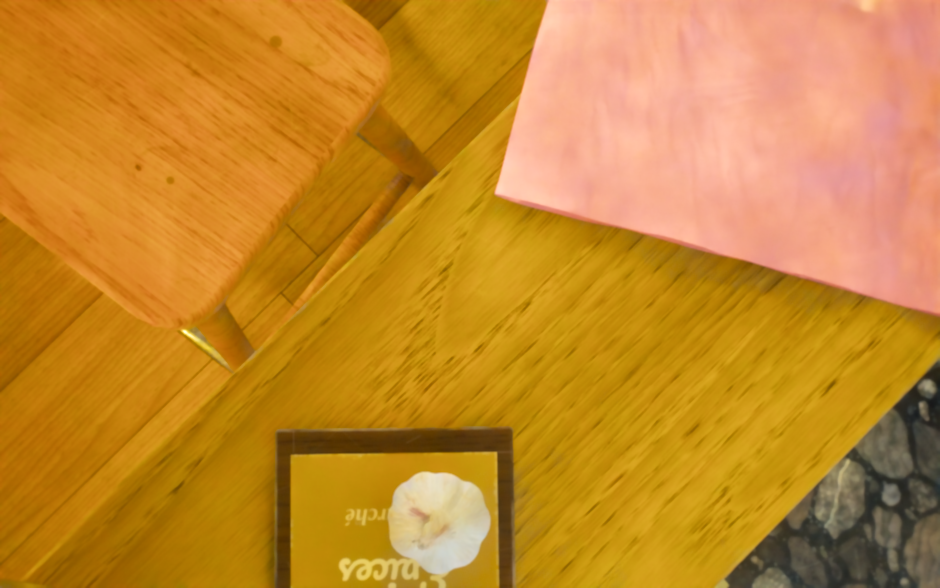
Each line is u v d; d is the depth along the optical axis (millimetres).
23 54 1254
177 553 827
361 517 817
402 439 822
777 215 840
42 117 1248
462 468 820
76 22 1257
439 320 840
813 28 852
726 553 828
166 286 1234
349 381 837
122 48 1254
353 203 2031
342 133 1248
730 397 836
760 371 838
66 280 2019
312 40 1256
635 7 854
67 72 1252
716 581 826
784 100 849
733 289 843
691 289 843
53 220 1239
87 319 2014
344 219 2029
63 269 2020
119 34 1256
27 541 1983
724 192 843
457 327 840
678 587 826
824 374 838
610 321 841
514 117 852
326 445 821
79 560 826
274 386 836
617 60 852
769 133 845
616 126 848
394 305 841
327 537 816
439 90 2047
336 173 2035
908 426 1105
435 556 780
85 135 1247
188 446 833
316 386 836
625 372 838
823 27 851
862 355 839
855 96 844
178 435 833
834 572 1094
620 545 828
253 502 830
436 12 2058
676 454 833
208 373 2007
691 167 846
